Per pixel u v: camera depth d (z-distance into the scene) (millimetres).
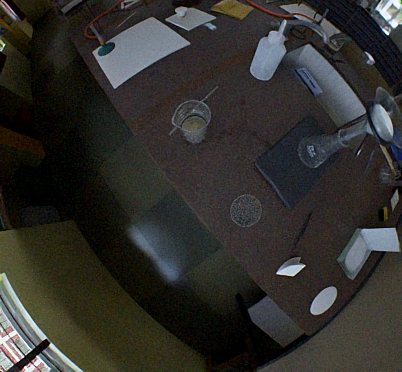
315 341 402
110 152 1341
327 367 225
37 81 1436
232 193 418
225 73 442
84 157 1340
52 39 1522
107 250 1283
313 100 437
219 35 455
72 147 1348
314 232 409
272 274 402
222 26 460
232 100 435
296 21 338
